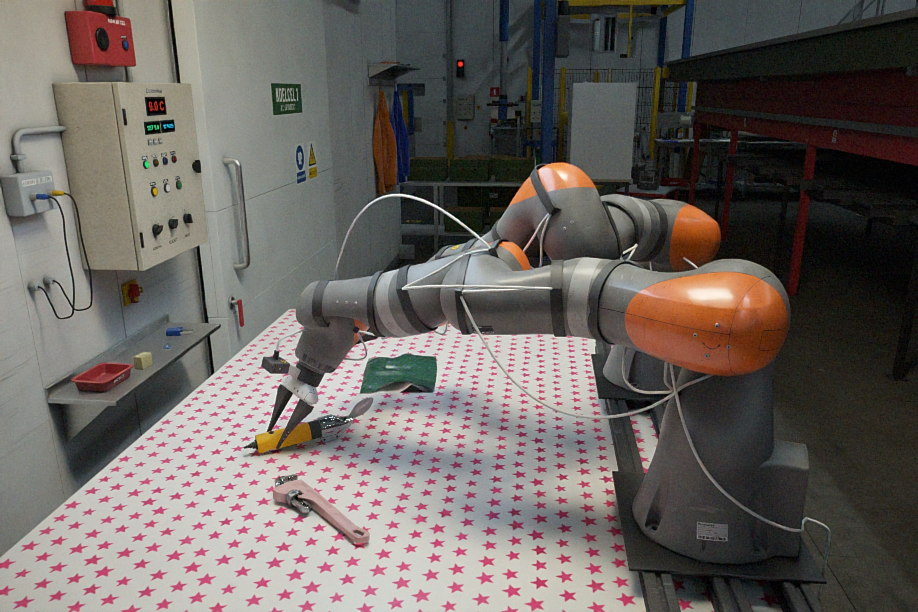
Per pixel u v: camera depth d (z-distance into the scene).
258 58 3.015
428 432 1.585
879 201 4.520
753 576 1.043
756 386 1.088
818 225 8.871
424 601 1.061
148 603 1.060
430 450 1.506
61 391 1.948
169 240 2.162
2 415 1.747
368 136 5.526
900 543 2.665
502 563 1.145
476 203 8.541
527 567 1.135
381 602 1.059
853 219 9.265
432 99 15.626
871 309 5.488
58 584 1.102
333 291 1.412
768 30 14.598
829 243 7.836
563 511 1.286
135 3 2.279
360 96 5.241
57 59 1.915
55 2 1.901
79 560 1.158
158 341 2.335
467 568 1.134
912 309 4.038
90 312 2.087
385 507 1.301
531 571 1.126
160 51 2.438
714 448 1.056
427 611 1.040
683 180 10.959
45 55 1.867
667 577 1.050
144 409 2.395
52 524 1.255
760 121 6.645
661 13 12.906
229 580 1.109
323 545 1.193
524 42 15.156
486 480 1.389
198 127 2.556
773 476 1.071
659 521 1.145
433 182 7.225
